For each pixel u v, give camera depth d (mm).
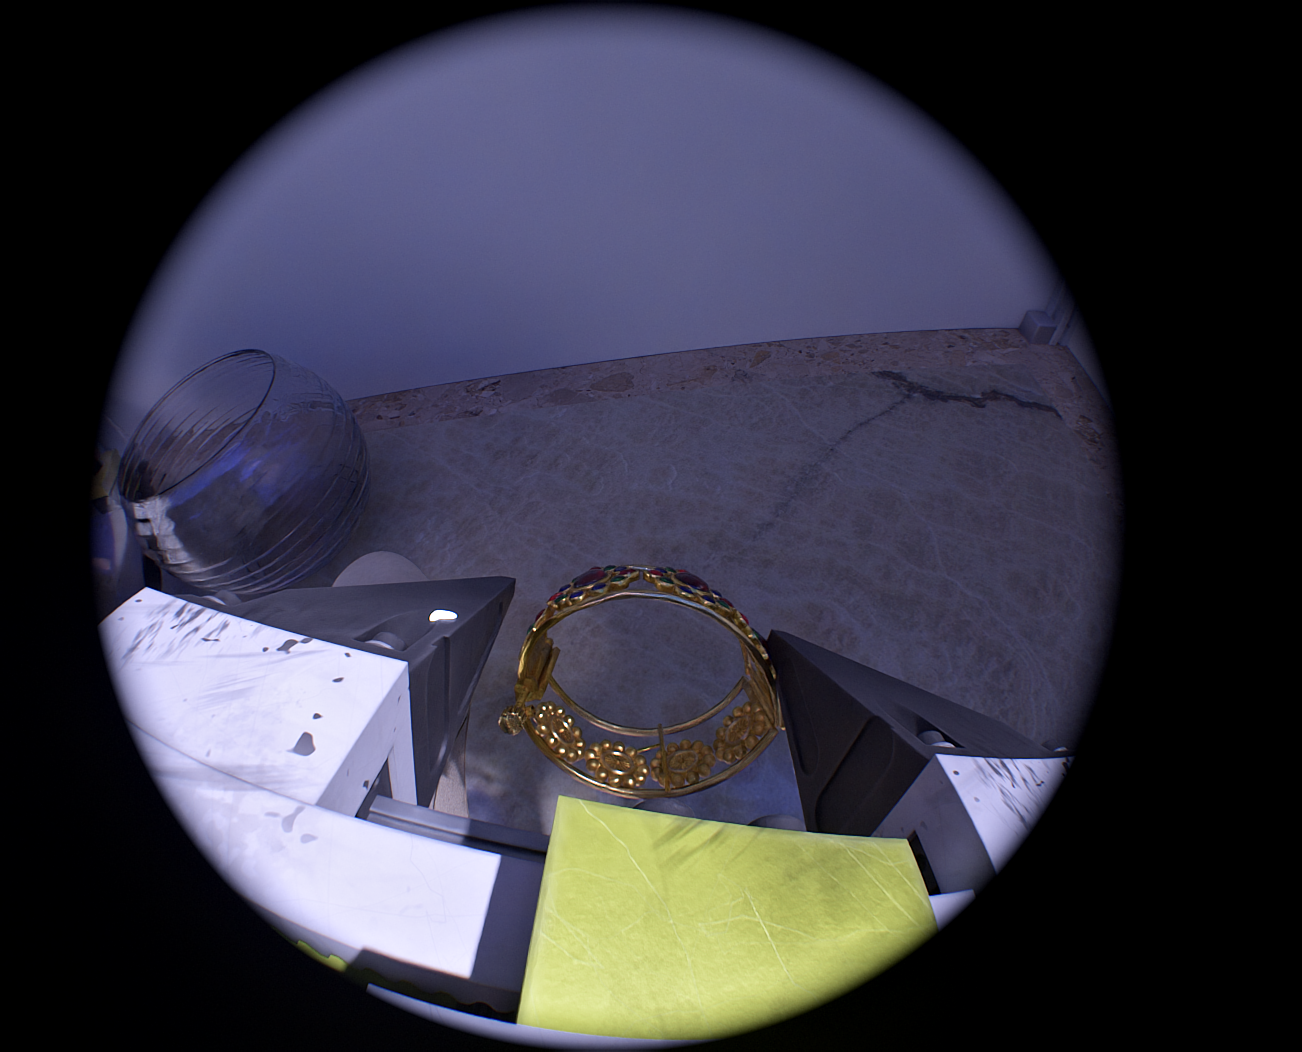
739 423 408
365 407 504
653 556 347
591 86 281
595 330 454
